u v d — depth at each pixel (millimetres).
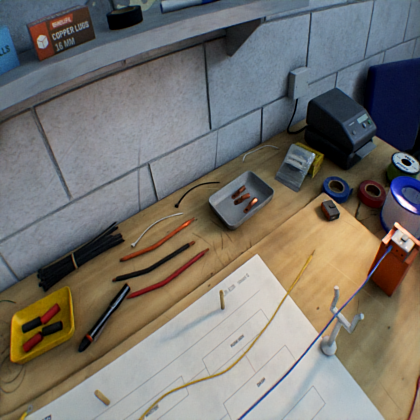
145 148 625
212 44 607
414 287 454
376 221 592
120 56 358
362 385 363
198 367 407
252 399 370
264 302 471
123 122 565
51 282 537
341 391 362
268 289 488
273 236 569
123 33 369
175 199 702
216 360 412
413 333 399
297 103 884
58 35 334
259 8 453
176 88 603
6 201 483
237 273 516
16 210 503
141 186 665
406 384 350
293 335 427
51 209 550
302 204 650
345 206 633
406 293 449
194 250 585
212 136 730
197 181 744
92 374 407
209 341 434
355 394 356
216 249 582
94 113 520
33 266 579
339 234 556
